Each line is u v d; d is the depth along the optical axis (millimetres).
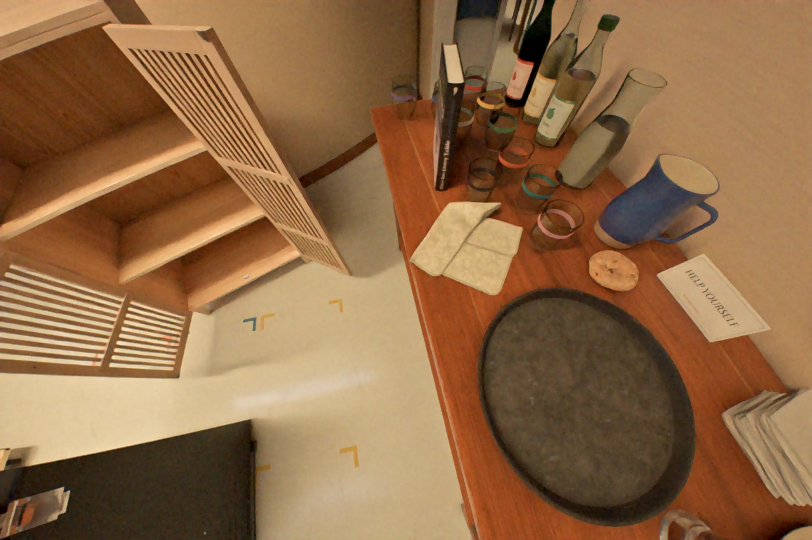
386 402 1116
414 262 476
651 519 286
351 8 1243
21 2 639
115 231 1045
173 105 583
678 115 432
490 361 387
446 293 451
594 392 357
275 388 1166
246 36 1023
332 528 911
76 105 737
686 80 405
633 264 430
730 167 376
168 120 841
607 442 326
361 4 1272
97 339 1324
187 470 733
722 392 347
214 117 562
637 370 367
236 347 1269
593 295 410
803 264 313
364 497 954
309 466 1011
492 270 466
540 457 323
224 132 602
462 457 332
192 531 688
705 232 433
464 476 326
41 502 404
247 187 860
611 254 440
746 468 300
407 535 891
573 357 382
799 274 319
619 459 316
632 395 351
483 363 386
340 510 937
